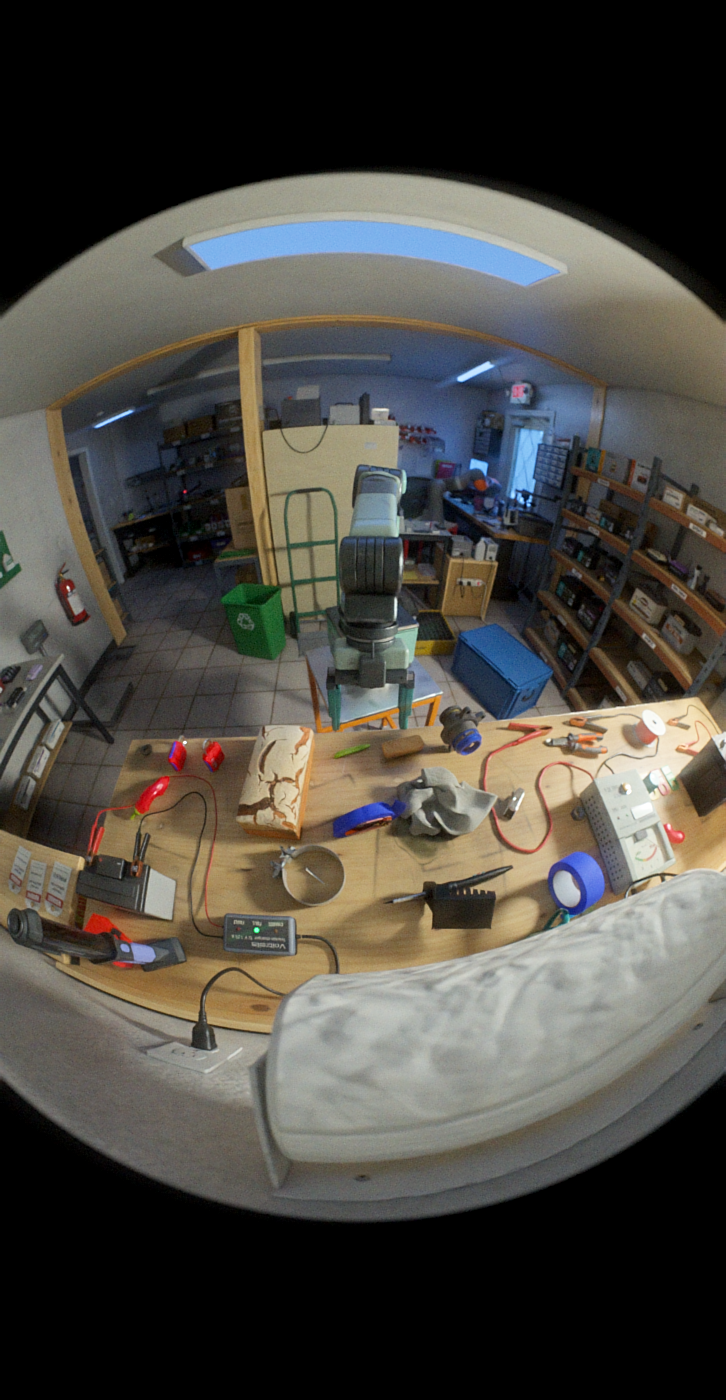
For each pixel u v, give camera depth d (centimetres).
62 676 130.6
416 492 330.7
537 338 85.6
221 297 53.5
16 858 42.5
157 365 116.6
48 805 137.5
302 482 188.8
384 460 181.4
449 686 218.1
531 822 59.2
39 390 52.8
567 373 120.5
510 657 191.6
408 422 316.8
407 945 43.9
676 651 113.0
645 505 103.4
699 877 10.0
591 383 118.9
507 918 45.8
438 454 350.6
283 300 70.5
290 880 52.1
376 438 169.5
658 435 94.9
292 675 224.6
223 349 127.7
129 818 57.6
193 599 312.7
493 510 305.8
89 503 272.5
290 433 161.8
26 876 40.5
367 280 55.2
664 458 100.3
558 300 37.0
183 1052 15.1
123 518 338.3
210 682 219.5
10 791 114.5
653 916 9.4
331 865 54.5
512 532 243.0
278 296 65.2
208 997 34.5
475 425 316.0
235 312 73.7
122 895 35.5
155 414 255.4
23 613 132.2
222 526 353.8
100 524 299.0
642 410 95.4
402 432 327.4
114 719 186.9
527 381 186.4
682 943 6.5
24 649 136.6
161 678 223.0
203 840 56.3
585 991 7.0
